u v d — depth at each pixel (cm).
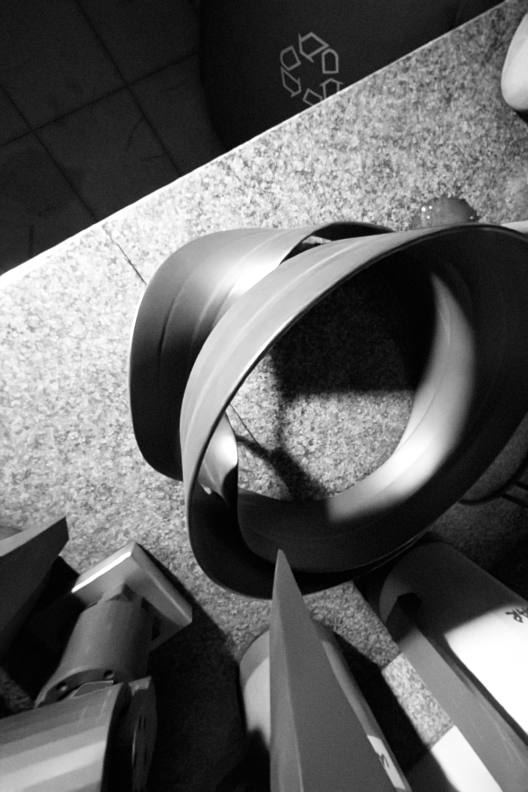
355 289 25.8
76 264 19.9
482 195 27.8
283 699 5.5
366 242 11.3
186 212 21.2
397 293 26.3
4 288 19.0
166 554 25.0
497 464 34.4
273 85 66.8
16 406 20.3
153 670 26.5
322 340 25.7
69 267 19.8
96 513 22.9
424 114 24.9
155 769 28.3
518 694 18.1
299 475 27.3
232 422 24.7
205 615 27.0
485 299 18.1
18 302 19.3
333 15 50.3
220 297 19.1
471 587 24.3
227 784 21.7
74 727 12.7
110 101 88.1
